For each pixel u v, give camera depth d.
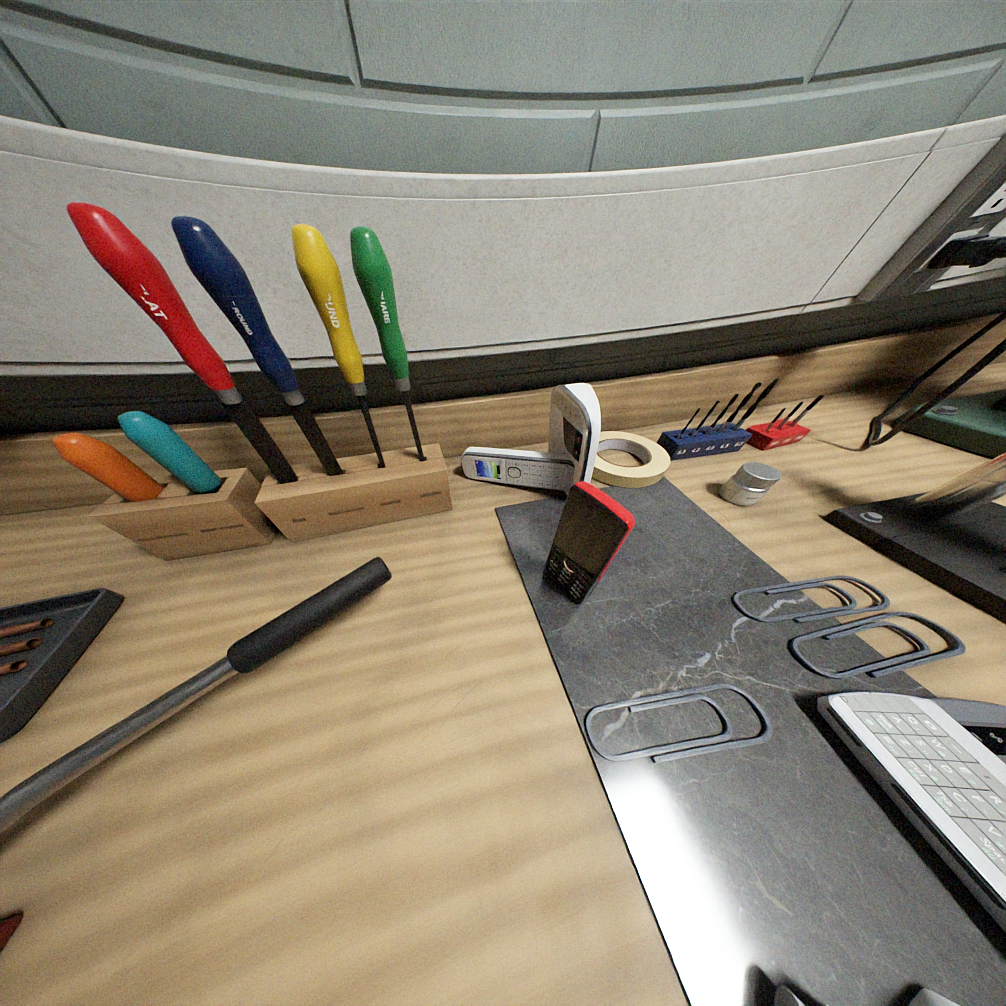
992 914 0.169
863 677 0.237
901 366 0.570
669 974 0.154
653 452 0.422
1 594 0.298
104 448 0.252
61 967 0.162
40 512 0.372
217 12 0.207
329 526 0.331
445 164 0.262
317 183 0.223
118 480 0.262
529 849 0.175
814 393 0.564
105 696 0.235
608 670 0.235
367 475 0.312
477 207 0.249
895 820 0.188
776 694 0.227
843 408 0.539
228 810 0.190
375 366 0.356
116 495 0.283
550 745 0.205
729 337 0.456
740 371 0.480
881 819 0.188
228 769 0.202
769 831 0.181
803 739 0.210
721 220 0.303
